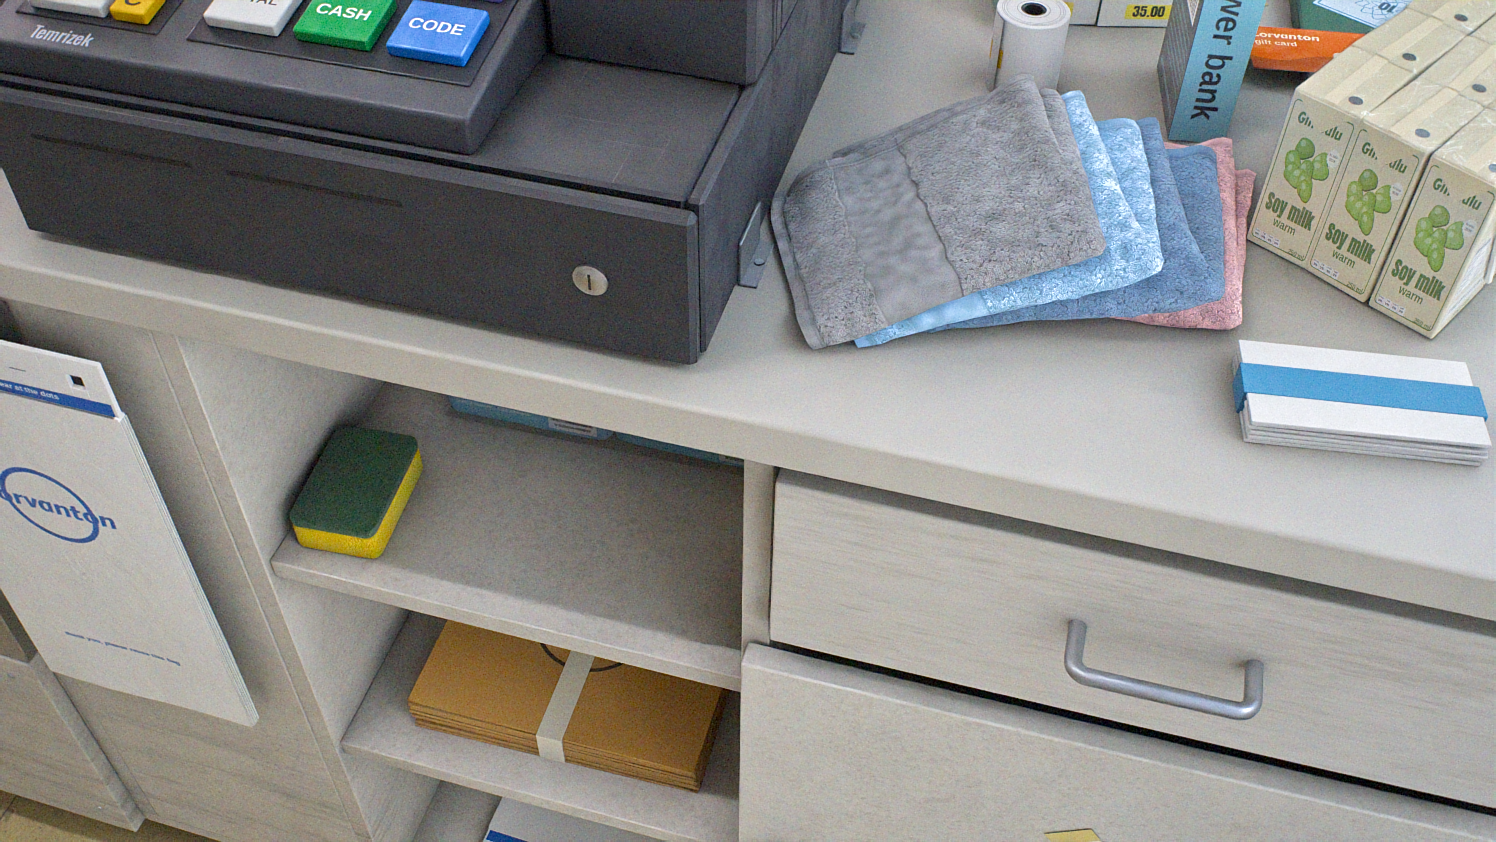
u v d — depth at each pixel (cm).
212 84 70.6
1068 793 88.2
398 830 135.6
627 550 101.2
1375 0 99.2
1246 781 82.5
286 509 101.0
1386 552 66.4
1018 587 76.4
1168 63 90.9
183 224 76.4
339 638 114.1
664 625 96.8
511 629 97.5
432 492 104.7
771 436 72.1
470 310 75.0
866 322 73.9
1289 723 78.4
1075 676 74.8
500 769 116.6
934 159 79.6
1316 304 78.6
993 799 91.1
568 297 72.3
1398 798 81.8
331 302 77.5
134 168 74.3
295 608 105.5
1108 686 74.4
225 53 71.3
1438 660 71.4
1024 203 74.5
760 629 88.2
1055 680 81.4
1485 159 70.5
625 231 68.0
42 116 73.4
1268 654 74.7
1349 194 75.8
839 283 75.6
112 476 91.5
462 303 74.8
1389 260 76.0
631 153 69.8
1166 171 80.4
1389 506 68.3
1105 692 80.9
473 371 74.9
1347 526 67.4
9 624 115.8
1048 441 71.0
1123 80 93.9
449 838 140.2
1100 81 93.7
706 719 116.3
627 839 139.7
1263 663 75.3
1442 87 75.4
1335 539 66.9
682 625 96.8
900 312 73.6
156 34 72.2
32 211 79.2
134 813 140.3
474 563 100.2
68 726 126.7
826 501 75.7
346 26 70.7
